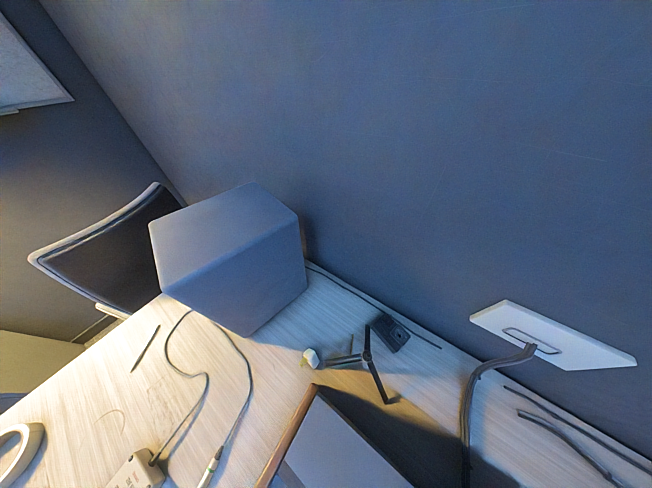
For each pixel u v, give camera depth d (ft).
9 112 1.892
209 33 0.869
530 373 1.026
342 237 1.303
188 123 1.599
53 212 2.551
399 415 1.009
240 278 0.851
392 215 0.917
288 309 1.479
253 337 1.337
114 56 1.624
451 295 1.020
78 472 0.892
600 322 0.642
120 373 1.200
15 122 2.033
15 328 2.676
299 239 1.016
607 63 0.344
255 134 1.152
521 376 1.089
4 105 1.919
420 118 0.595
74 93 2.289
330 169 0.969
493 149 0.535
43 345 2.840
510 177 0.551
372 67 0.585
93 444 0.964
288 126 0.952
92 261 1.396
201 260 0.703
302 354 1.246
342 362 1.083
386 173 0.793
